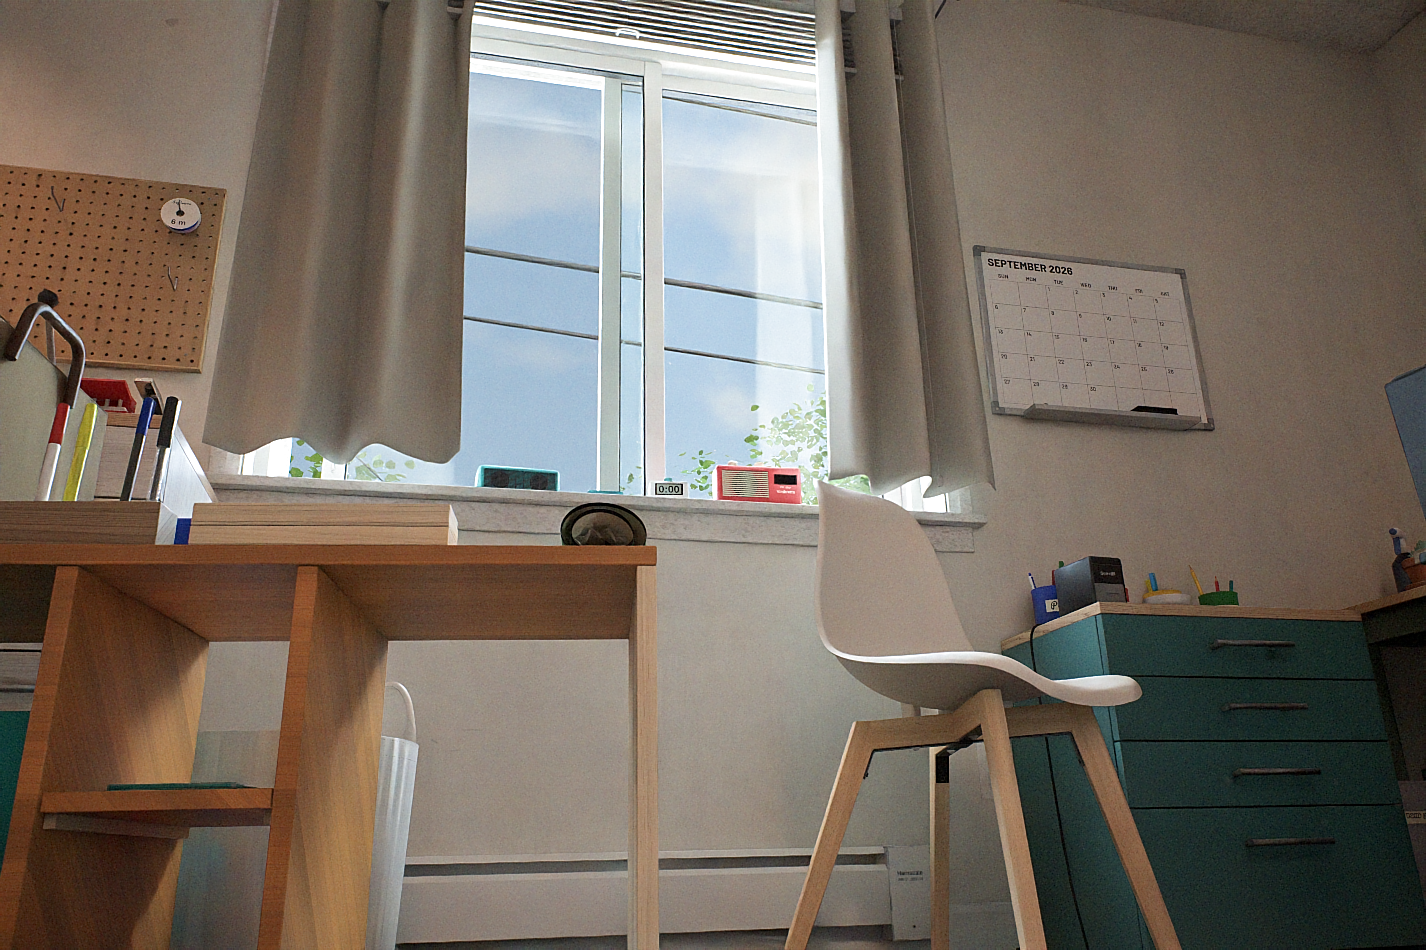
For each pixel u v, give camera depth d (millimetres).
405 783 1493
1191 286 2908
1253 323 2917
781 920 2056
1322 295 3010
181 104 2389
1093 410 2618
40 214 2212
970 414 2439
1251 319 2920
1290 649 2129
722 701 2236
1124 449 2682
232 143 2387
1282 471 2775
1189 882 1919
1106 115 3042
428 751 2070
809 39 2798
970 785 2302
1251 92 3213
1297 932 1936
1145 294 2848
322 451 2148
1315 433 2842
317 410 2133
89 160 2297
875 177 2655
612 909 1992
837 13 2705
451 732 2091
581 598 1120
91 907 987
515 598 1113
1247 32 3287
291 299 2161
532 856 2002
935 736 1752
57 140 2295
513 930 1941
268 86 2352
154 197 2281
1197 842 1948
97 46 2388
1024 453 2609
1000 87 2982
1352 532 2764
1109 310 2802
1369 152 3248
